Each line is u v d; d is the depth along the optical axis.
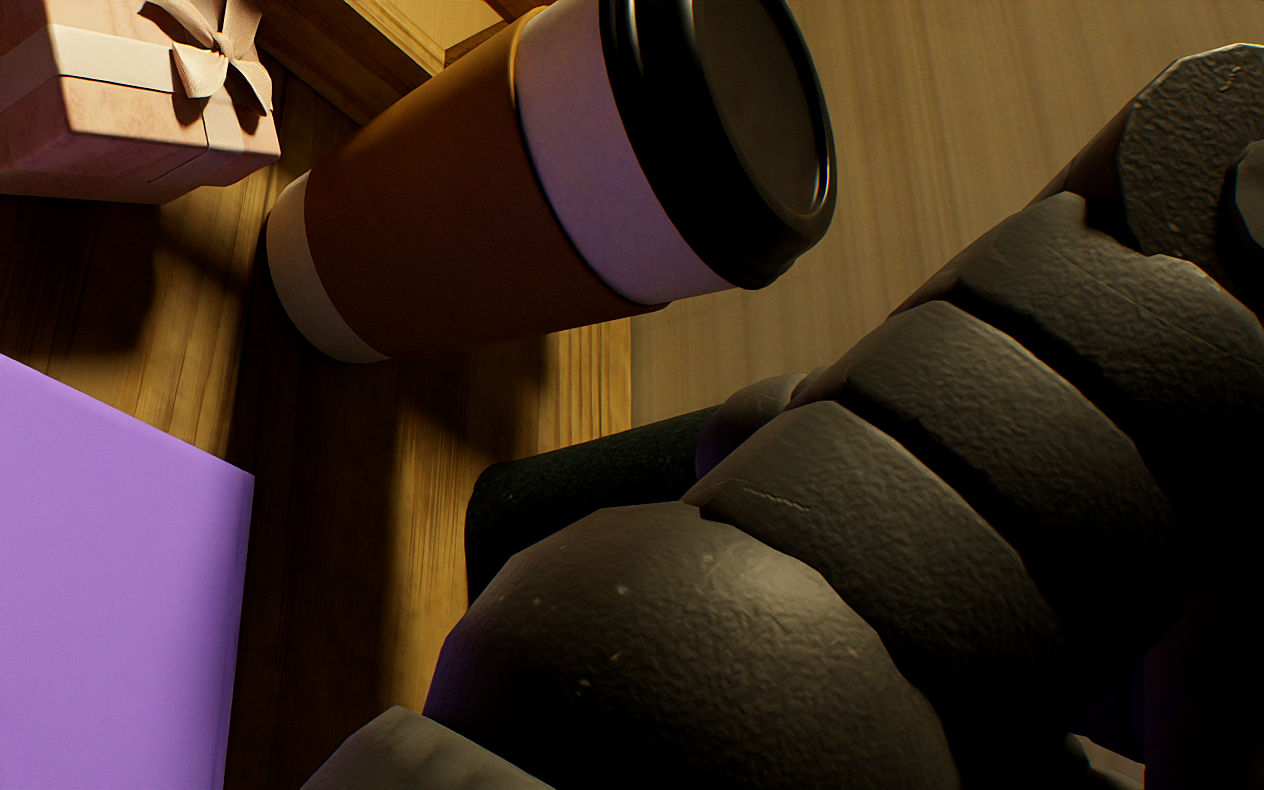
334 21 0.306
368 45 0.311
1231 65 0.056
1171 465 0.051
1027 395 0.052
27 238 0.254
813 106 0.258
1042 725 0.050
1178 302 0.052
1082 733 0.101
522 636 0.052
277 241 0.294
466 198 0.251
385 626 0.294
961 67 0.365
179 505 0.248
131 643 0.232
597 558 0.053
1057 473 0.050
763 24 0.250
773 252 0.234
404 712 0.055
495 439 0.342
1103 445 0.051
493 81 0.248
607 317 0.260
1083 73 0.336
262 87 0.256
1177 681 0.060
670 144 0.223
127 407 0.260
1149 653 0.065
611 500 0.296
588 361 0.385
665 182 0.225
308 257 0.286
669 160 0.224
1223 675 0.057
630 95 0.225
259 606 0.269
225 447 0.275
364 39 0.309
